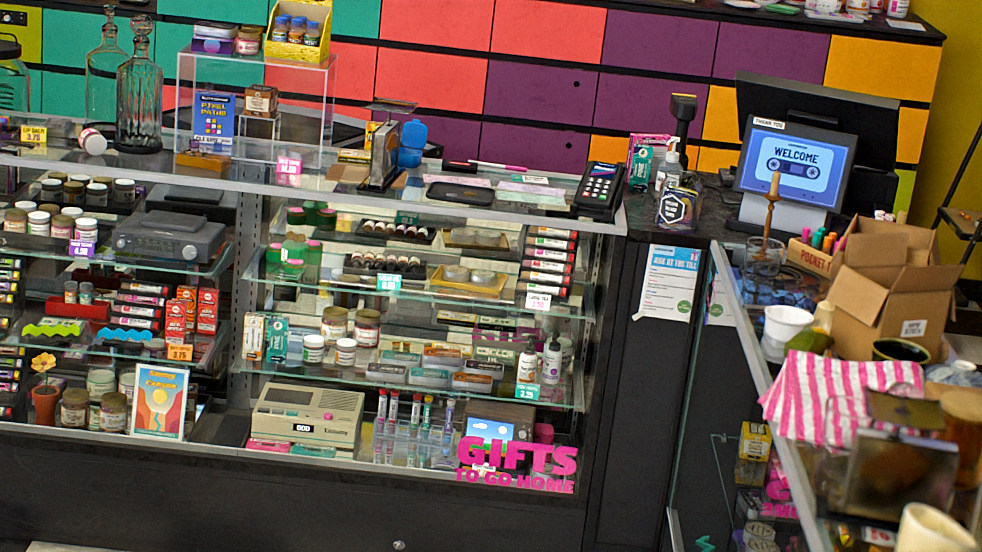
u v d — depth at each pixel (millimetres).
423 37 5329
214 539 3571
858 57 5309
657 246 3305
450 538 3553
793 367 2522
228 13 5320
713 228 3362
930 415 2045
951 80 5820
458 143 5452
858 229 2926
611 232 3293
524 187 3501
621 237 3296
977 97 5839
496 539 3550
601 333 3372
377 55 5417
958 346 5578
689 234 3299
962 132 5886
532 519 3530
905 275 2545
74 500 3547
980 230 5193
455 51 5387
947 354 2689
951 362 2726
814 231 3300
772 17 5268
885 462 2063
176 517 3555
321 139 3431
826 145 3289
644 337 3378
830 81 5340
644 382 3414
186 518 3555
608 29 5301
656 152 3640
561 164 5468
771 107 3443
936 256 2819
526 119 5461
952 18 5741
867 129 3376
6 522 3572
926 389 2400
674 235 3291
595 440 3458
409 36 5329
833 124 3380
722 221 3423
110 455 3506
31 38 5369
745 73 3410
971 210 5561
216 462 3504
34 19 5347
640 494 3507
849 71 5326
